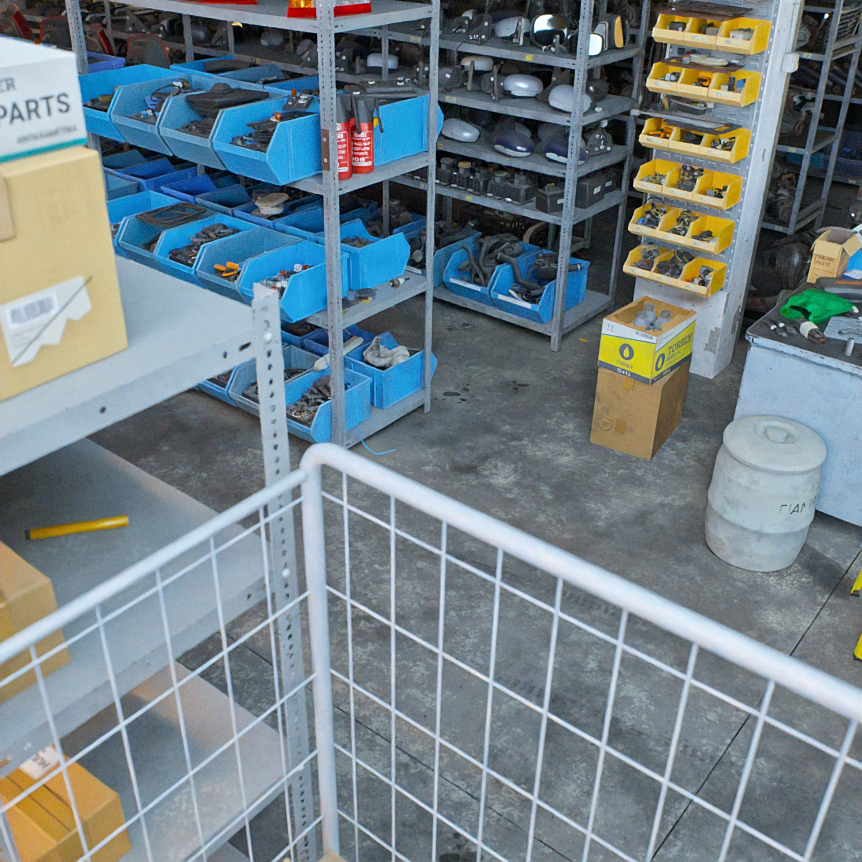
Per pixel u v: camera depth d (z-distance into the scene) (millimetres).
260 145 3588
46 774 1360
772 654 862
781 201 6635
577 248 6071
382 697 3068
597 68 6923
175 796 1477
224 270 4021
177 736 1576
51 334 988
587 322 5528
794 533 3539
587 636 3326
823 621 3414
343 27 3357
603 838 2644
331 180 3565
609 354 4179
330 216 3635
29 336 969
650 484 4131
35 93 924
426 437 4419
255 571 1317
